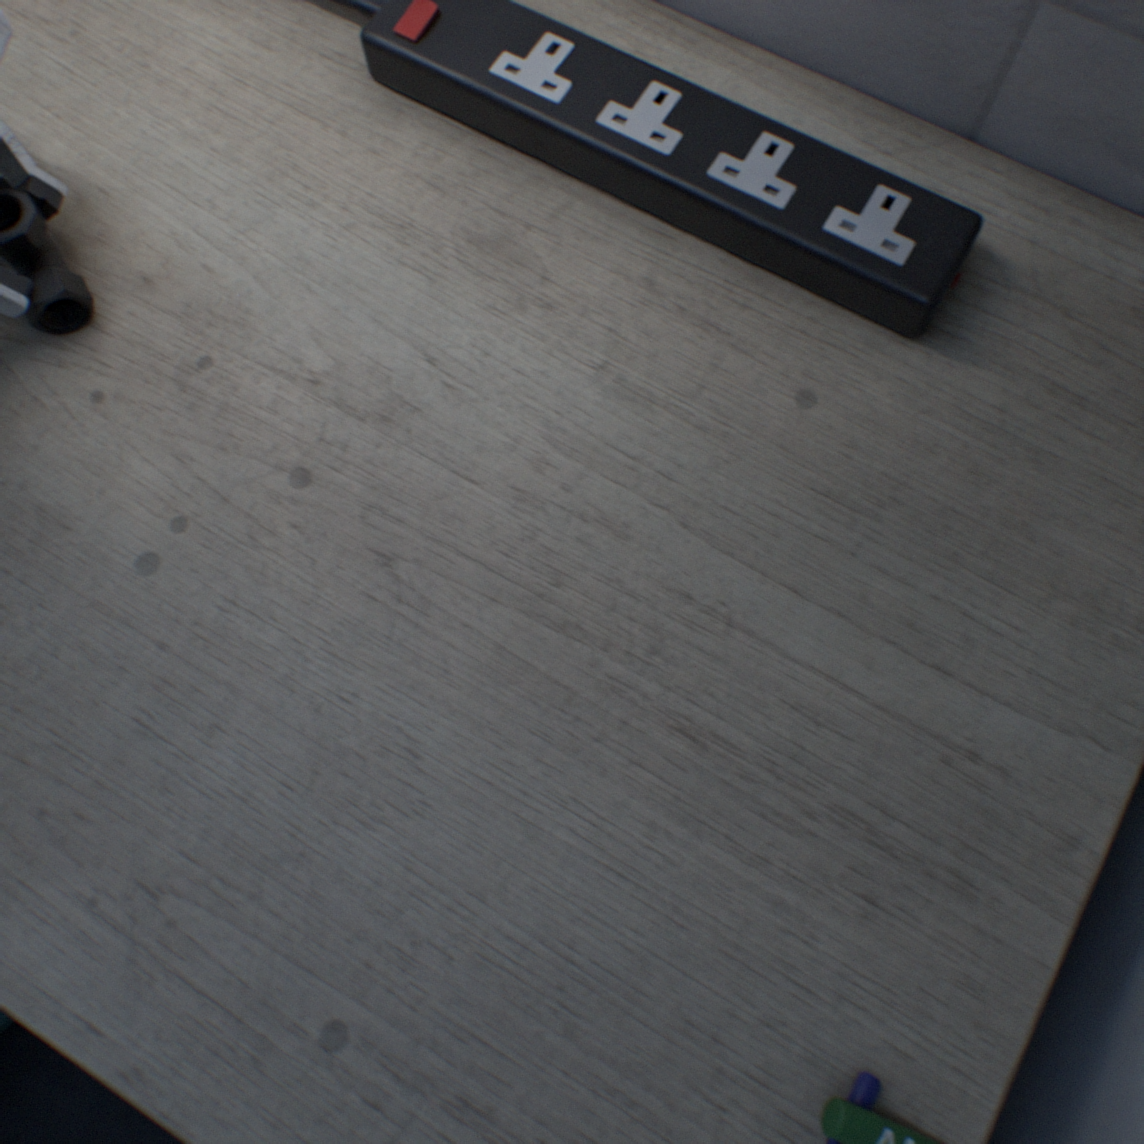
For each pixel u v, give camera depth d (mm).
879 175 508
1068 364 509
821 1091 404
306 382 510
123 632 469
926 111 556
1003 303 521
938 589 472
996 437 496
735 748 449
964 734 450
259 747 451
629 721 453
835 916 426
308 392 508
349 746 451
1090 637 463
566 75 530
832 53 557
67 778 447
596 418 502
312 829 439
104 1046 412
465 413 504
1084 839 435
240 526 485
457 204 544
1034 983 416
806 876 431
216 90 571
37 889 432
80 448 499
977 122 547
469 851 436
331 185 549
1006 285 524
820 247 495
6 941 426
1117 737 449
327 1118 403
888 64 544
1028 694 455
